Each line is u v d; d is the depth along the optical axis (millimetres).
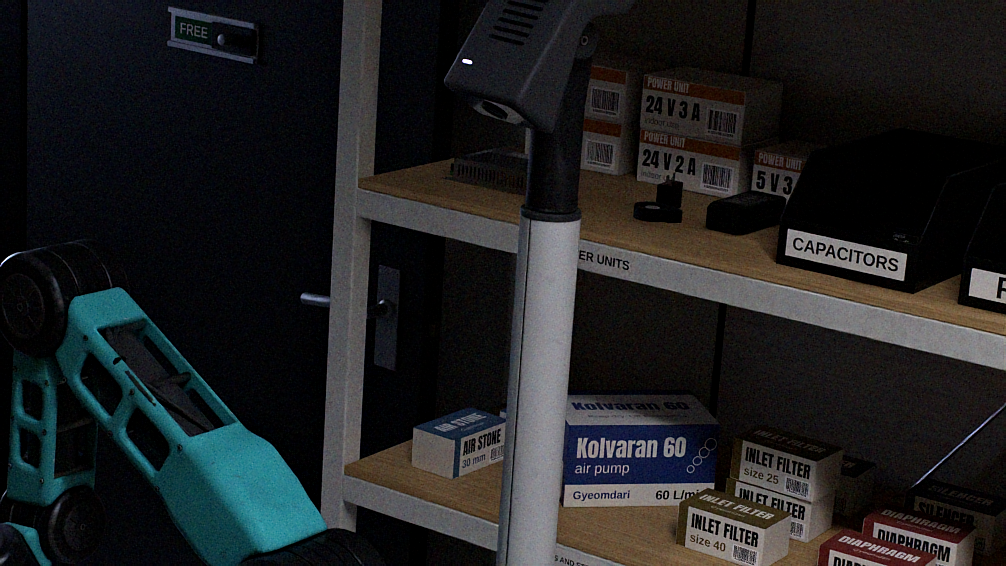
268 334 3165
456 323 3140
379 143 2955
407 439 3017
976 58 2593
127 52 3260
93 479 2017
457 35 2884
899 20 2642
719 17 2789
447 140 2916
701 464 2632
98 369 1904
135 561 3458
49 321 1905
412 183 2594
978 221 2209
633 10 2864
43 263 1905
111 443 3446
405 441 3020
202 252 3228
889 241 2240
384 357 3012
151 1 3206
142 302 3337
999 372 2651
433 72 2869
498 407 2974
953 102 2621
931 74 2631
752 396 2867
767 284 2290
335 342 2667
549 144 1706
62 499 1984
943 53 2617
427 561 3259
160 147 3248
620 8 1669
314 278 3082
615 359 2986
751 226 2454
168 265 3283
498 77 1651
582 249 2422
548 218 1718
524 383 1759
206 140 3180
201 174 3200
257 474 1838
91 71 3322
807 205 2357
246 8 3078
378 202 2585
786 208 2314
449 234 2530
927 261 2249
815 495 2530
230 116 3138
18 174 3546
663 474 2624
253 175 3128
